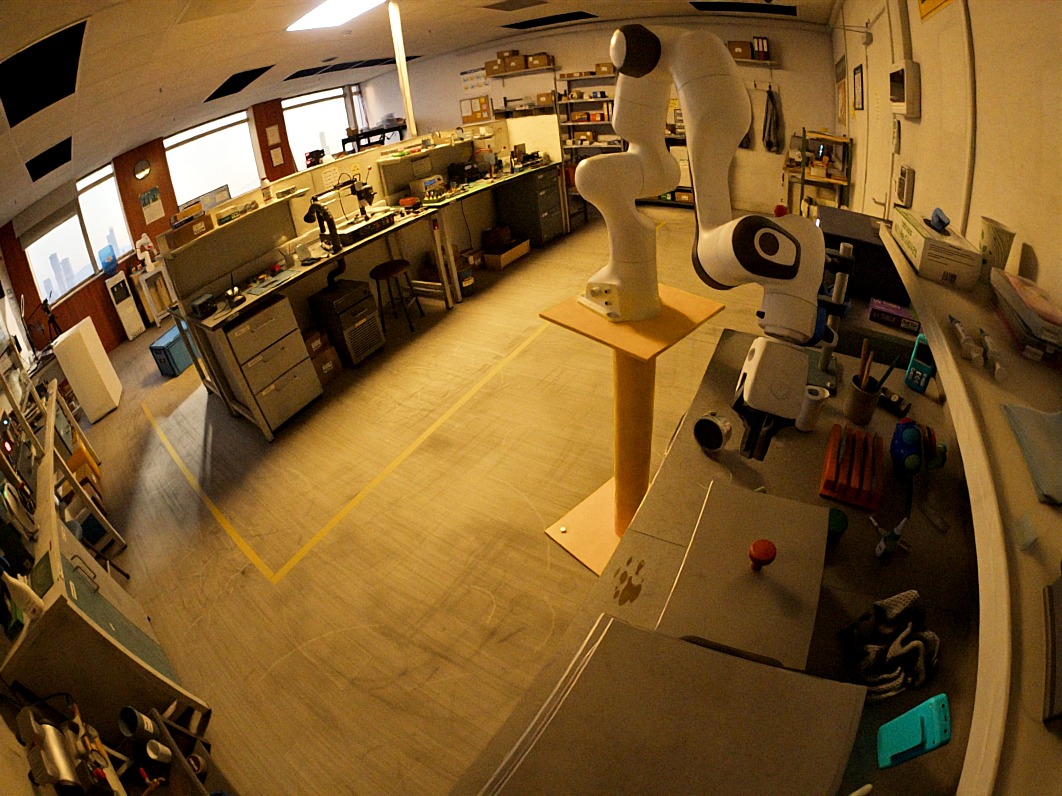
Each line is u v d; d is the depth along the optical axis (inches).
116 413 109.67
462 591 57.83
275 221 98.05
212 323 72.15
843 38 95.72
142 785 17.46
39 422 49.95
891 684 12.49
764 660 10.44
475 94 241.26
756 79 162.34
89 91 51.55
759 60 148.10
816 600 15.30
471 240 168.17
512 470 76.86
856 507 22.80
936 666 12.20
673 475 27.81
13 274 98.35
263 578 59.43
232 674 44.08
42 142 53.86
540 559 61.39
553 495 71.27
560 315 44.11
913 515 20.97
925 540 19.22
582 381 96.15
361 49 162.19
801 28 133.15
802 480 25.56
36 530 26.22
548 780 7.07
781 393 23.07
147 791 15.55
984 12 11.48
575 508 67.95
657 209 208.94
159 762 21.47
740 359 37.49
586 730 8.08
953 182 28.65
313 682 45.15
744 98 20.37
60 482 72.06
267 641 49.78
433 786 34.31
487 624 53.26
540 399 92.57
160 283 178.65
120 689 27.30
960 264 17.69
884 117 57.90
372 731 40.03
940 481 22.32
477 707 43.36
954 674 11.79
